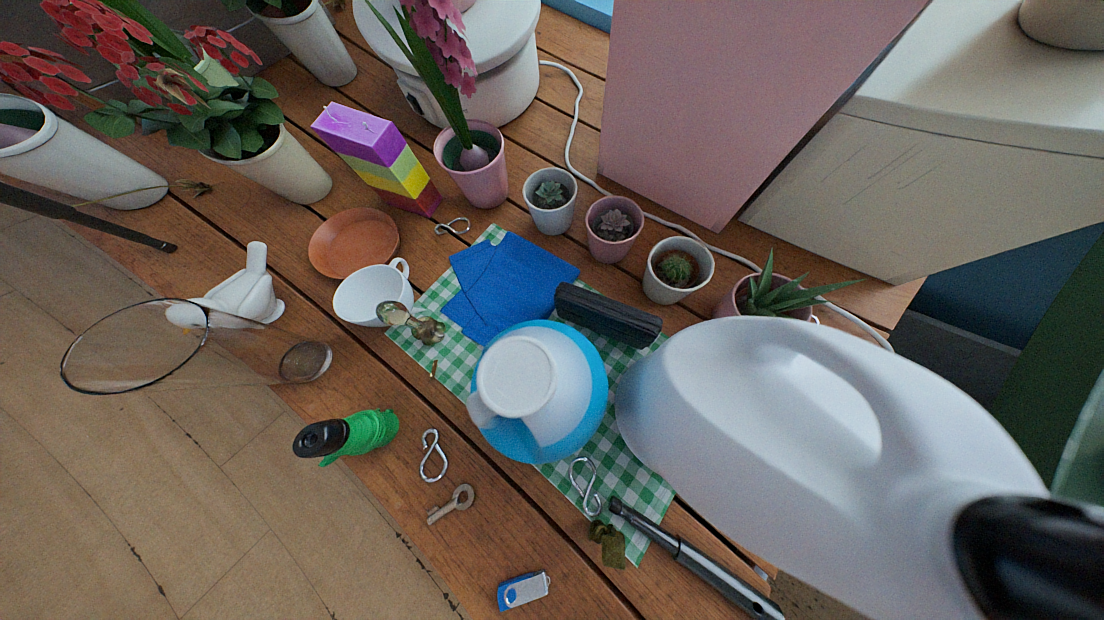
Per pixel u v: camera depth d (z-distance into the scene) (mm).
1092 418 344
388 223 503
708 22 284
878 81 300
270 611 850
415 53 309
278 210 531
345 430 315
